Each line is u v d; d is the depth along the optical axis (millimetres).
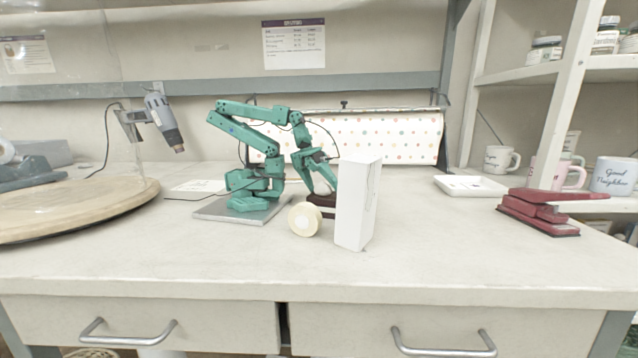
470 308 323
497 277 293
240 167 908
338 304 334
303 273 309
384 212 484
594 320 317
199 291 306
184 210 519
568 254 334
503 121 955
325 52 917
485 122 917
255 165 889
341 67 930
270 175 483
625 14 827
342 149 761
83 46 962
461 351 302
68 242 399
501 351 342
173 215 495
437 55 898
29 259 354
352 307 334
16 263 345
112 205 453
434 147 744
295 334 355
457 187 602
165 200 582
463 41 880
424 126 730
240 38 920
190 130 1041
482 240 374
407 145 746
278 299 302
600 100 912
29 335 390
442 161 773
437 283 285
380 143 749
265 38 913
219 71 961
